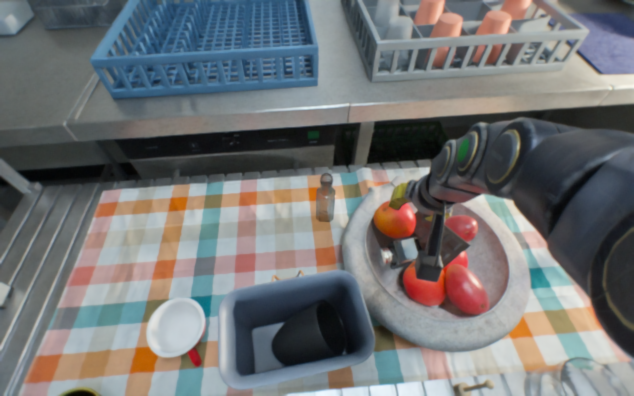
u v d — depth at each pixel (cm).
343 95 72.6
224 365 40.1
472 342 45.5
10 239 67.6
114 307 58.2
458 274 48.3
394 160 149.0
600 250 9.4
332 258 63.1
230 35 89.7
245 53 66.7
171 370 51.6
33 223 70.1
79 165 170.7
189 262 63.6
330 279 47.3
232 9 99.4
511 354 52.4
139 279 61.4
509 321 47.0
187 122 69.1
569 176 11.9
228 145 82.4
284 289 46.8
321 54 84.1
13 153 159.7
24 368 52.2
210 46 86.3
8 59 84.8
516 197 15.4
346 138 146.3
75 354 53.3
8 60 84.5
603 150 11.5
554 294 58.5
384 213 55.5
